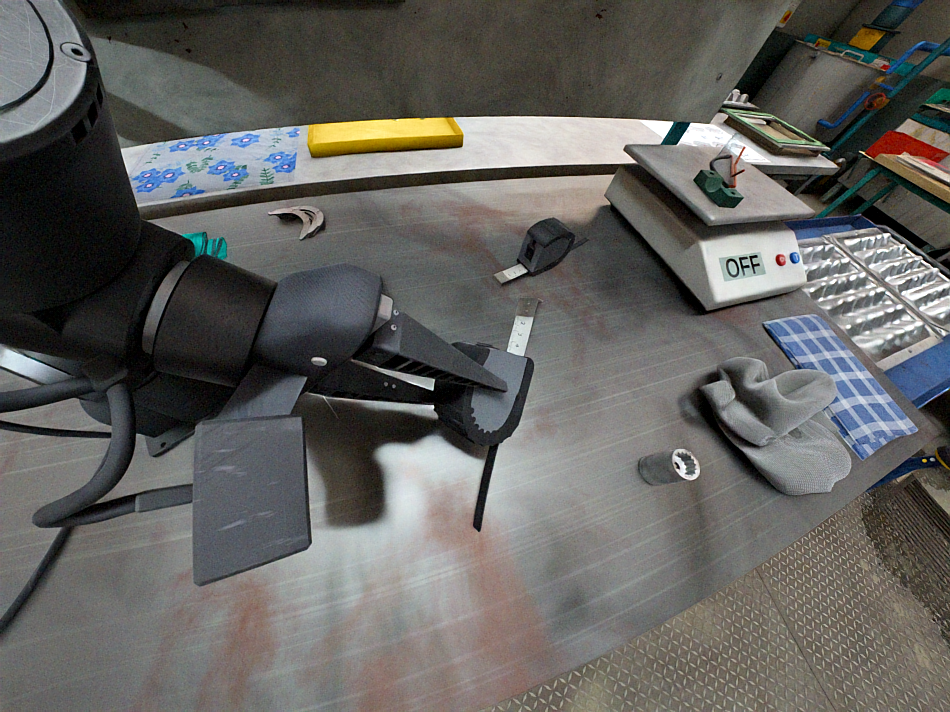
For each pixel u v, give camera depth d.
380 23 0.300
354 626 0.198
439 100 0.387
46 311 0.063
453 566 0.225
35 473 0.223
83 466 0.232
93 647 0.169
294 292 0.098
